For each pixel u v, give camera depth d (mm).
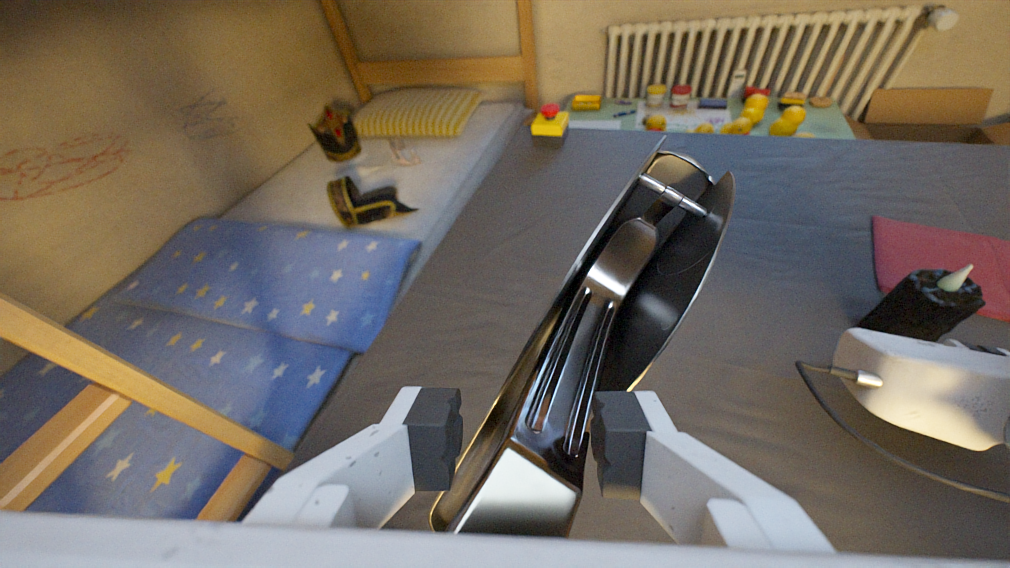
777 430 380
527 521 74
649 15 1332
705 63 1383
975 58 1147
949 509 320
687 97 1255
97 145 1041
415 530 364
